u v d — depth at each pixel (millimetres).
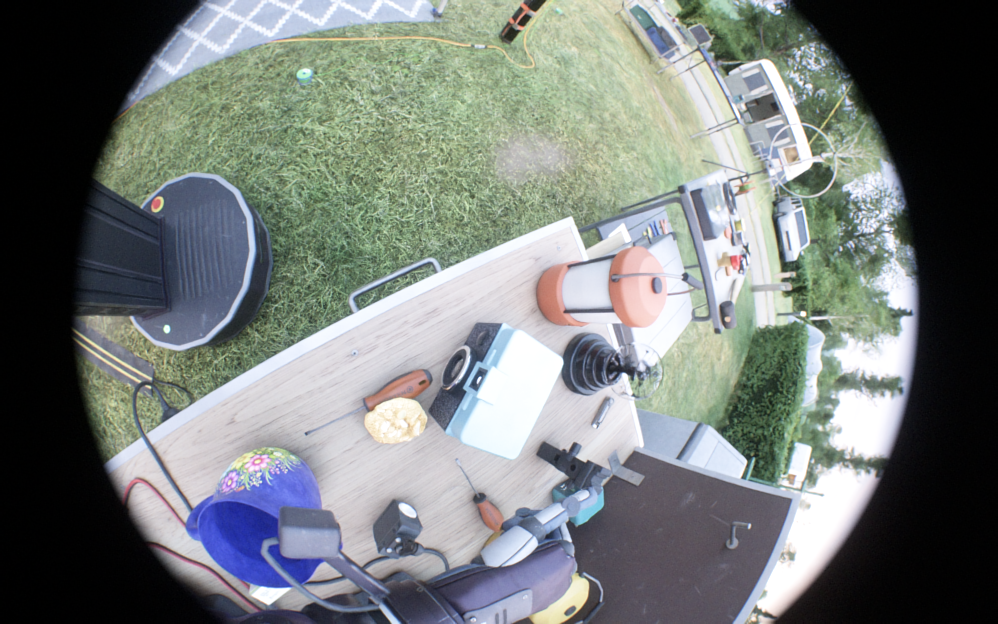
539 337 365
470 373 255
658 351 664
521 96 1295
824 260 13742
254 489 123
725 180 1003
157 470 123
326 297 840
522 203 1266
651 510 327
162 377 517
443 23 1084
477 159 1139
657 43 2174
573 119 1492
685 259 2062
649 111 2092
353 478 243
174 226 425
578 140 1493
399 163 981
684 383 1994
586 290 285
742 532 202
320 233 837
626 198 1689
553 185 1369
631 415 464
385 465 261
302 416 225
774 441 1715
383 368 270
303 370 230
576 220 1428
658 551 254
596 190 1537
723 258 769
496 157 1210
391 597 78
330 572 207
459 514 297
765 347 2944
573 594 196
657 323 664
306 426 226
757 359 2905
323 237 858
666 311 692
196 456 157
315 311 840
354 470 245
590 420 408
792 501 183
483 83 1196
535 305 363
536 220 1300
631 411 463
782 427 1781
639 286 235
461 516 298
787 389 2068
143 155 426
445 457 295
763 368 2693
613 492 400
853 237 10784
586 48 1701
